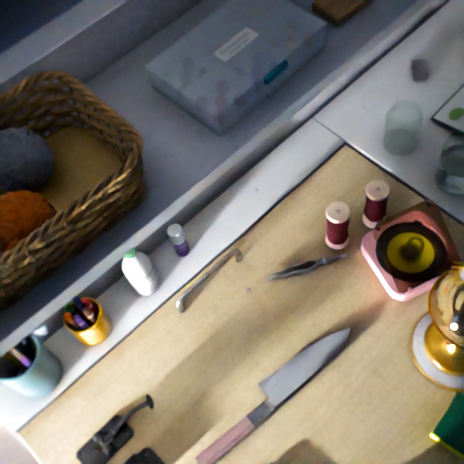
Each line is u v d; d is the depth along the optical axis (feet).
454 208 3.746
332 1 2.702
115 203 2.169
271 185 3.940
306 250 3.685
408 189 3.841
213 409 3.256
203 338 3.459
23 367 3.318
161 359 3.417
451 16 4.556
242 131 2.442
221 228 3.810
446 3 4.725
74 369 3.430
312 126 4.153
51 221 1.975
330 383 3.274
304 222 3.783
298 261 3.652
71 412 3.312
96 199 2.066
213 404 3.269
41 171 2.219
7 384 3.129
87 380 3.393
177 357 3.416
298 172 3.974
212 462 3.068
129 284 3.667
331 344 3.341
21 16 1.481
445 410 3.150
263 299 3.548
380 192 3.456
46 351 3.233
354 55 2.612
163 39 2.736
